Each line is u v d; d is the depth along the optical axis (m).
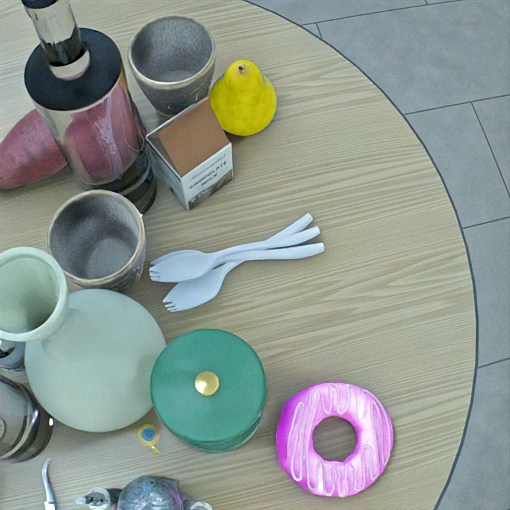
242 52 0.748
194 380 0.488
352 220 0.684
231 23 0.761
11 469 0.605
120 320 0.524
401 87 1.600
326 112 0.724
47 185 0.697
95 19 0.765
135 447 0.613
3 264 0.391
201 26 0.655
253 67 0.641
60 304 0.378
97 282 0.571
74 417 0.531
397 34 1.650
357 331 0.648
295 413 0.590
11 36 0.759
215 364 0.492
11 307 0.411
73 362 0.481
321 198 0.692
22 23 0.765
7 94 0.733
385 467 0.607
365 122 0.720
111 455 0.611
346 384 0.607
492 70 1.620
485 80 1.610
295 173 0.701
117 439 0.616
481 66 1.623
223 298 0.659
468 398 0.627
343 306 0.656
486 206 1.502
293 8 1.674
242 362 0.495
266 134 0.715
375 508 0.595
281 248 0.675
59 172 0.702
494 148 1.549
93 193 0.597
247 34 0.756
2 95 0.733
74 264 0.633
